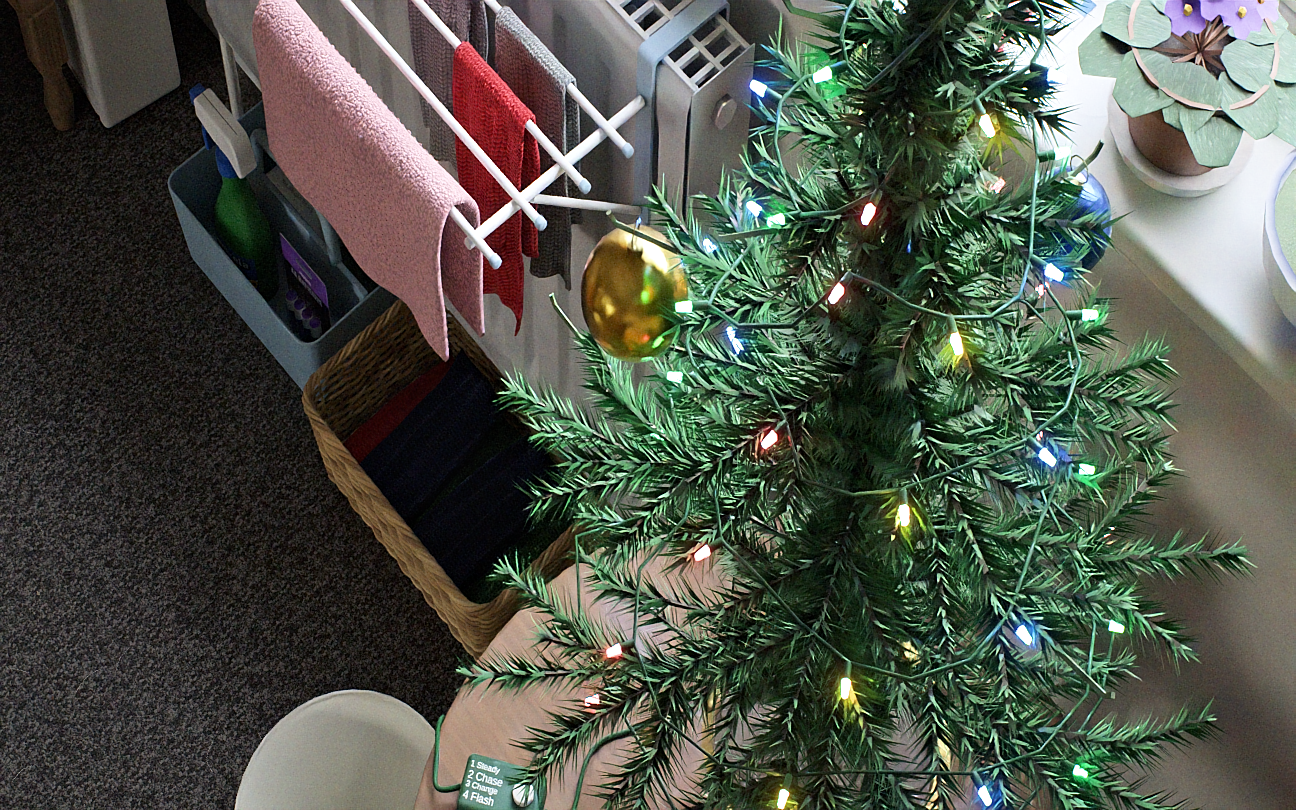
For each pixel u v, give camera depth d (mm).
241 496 2244
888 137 903
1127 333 1398
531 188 1501
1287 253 1226
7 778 2069
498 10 1582
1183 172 1308
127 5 2388
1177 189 1298
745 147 1614
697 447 971
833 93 862
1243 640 1449
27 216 2429
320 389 2191
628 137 1611
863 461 1052
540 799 1387
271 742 1888
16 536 2210
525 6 1674
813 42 1544
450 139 1735
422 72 1743
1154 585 1506
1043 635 1011
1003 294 1126
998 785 1076
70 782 2069
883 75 844
